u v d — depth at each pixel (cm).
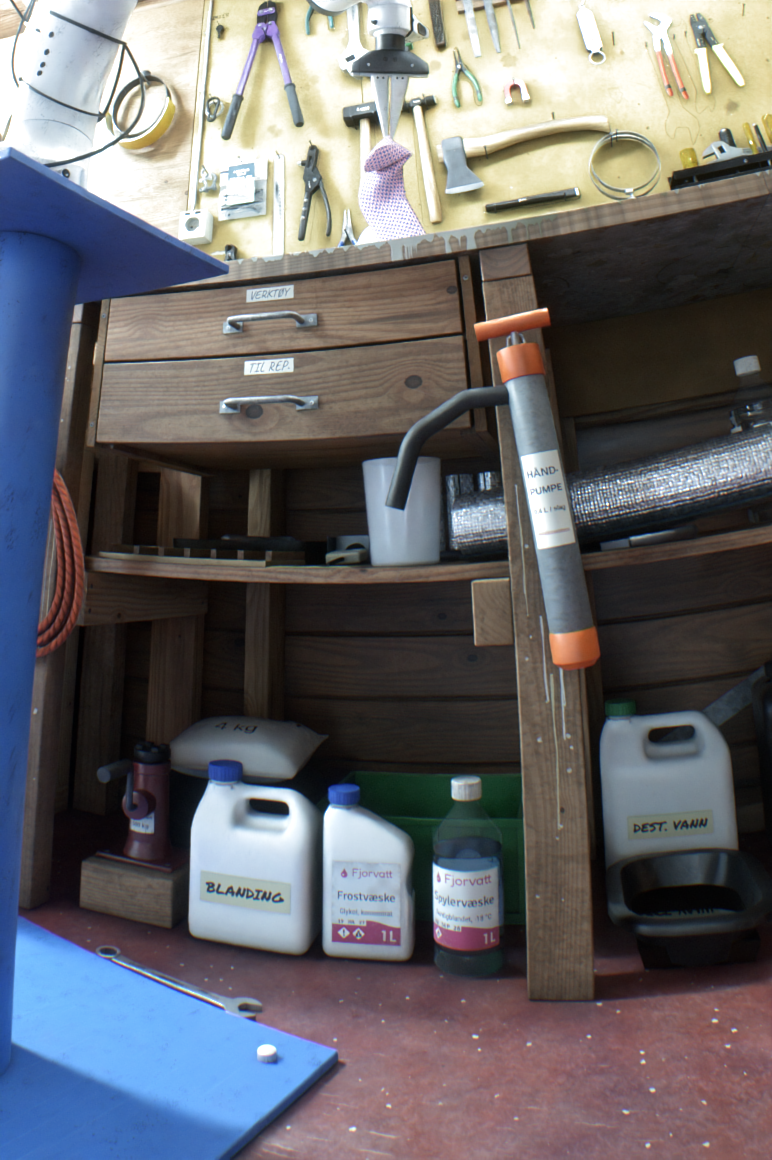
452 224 154.6
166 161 192.1
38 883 66.5
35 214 75.5
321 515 138.0
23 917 61.2
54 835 88.6
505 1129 28.1
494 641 71.8
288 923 59.1
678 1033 35.2
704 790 68.9
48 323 75.4
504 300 95.3
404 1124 29.7
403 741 106.5
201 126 193.7
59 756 105.1
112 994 46.3
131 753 118.1
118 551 101.1
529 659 68.3
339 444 102.1
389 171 135.1
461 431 89.9
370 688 114.4
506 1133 27.6
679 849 65.1
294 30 202.4
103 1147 26.3
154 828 74.4
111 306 117.2
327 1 147.7
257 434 96.9
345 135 177.4
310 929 59.1
